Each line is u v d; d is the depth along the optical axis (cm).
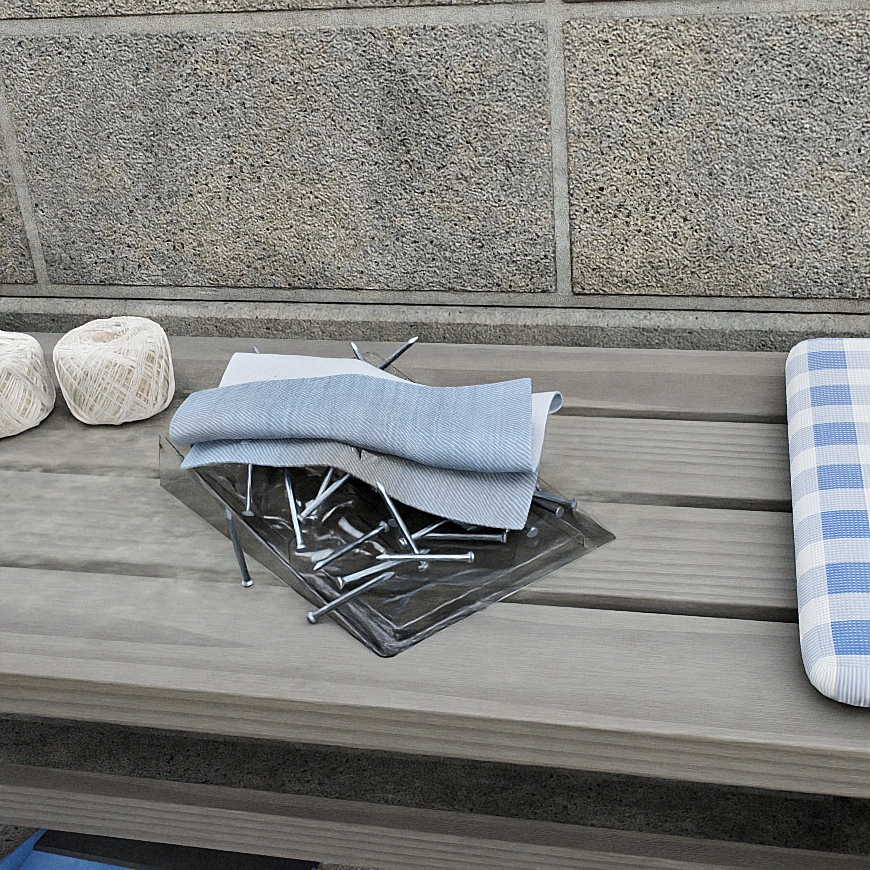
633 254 93.7
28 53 96.5
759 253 91.6
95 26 94.6
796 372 82.1
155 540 76.3
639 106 88.6
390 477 71.6
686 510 74.7
